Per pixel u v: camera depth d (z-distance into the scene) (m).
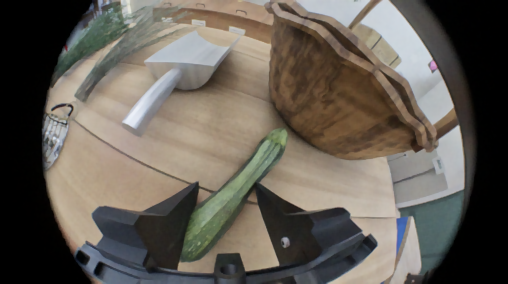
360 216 0.162
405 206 1.172
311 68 0.098
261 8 0.968
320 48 0.080
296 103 0.143
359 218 0.160
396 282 0.102
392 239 0.154
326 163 0.191
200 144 0.146
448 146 0.675
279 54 0.125
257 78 0.244
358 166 0.214
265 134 0.182
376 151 0.129
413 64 0.914
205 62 0.224
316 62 0.089
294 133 0.200
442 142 0.787
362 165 0.220
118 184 0.091
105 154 0.096
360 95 0.080
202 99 0.179
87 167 0.078
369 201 0.182
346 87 0.084
